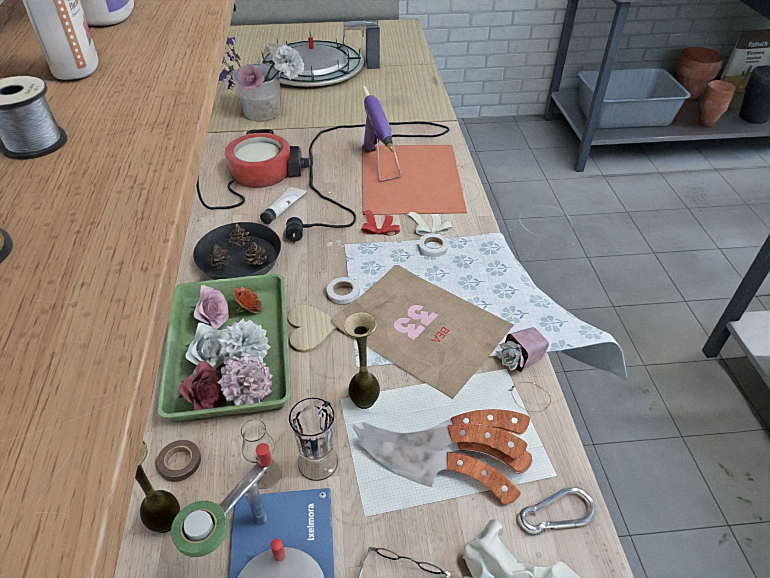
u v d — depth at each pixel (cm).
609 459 193.1
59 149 44.5
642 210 288.4
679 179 307.4
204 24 62.0
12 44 58.3
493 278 121.9
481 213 138.0
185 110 48.8
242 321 105.4
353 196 142.8
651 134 304.4
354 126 165.7
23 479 25.5
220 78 168.1
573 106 325.6
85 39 51.7
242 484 76.4
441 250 126.3
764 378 193.4
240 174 142.4
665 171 312.6
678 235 274.8
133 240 37.0
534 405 100.2
